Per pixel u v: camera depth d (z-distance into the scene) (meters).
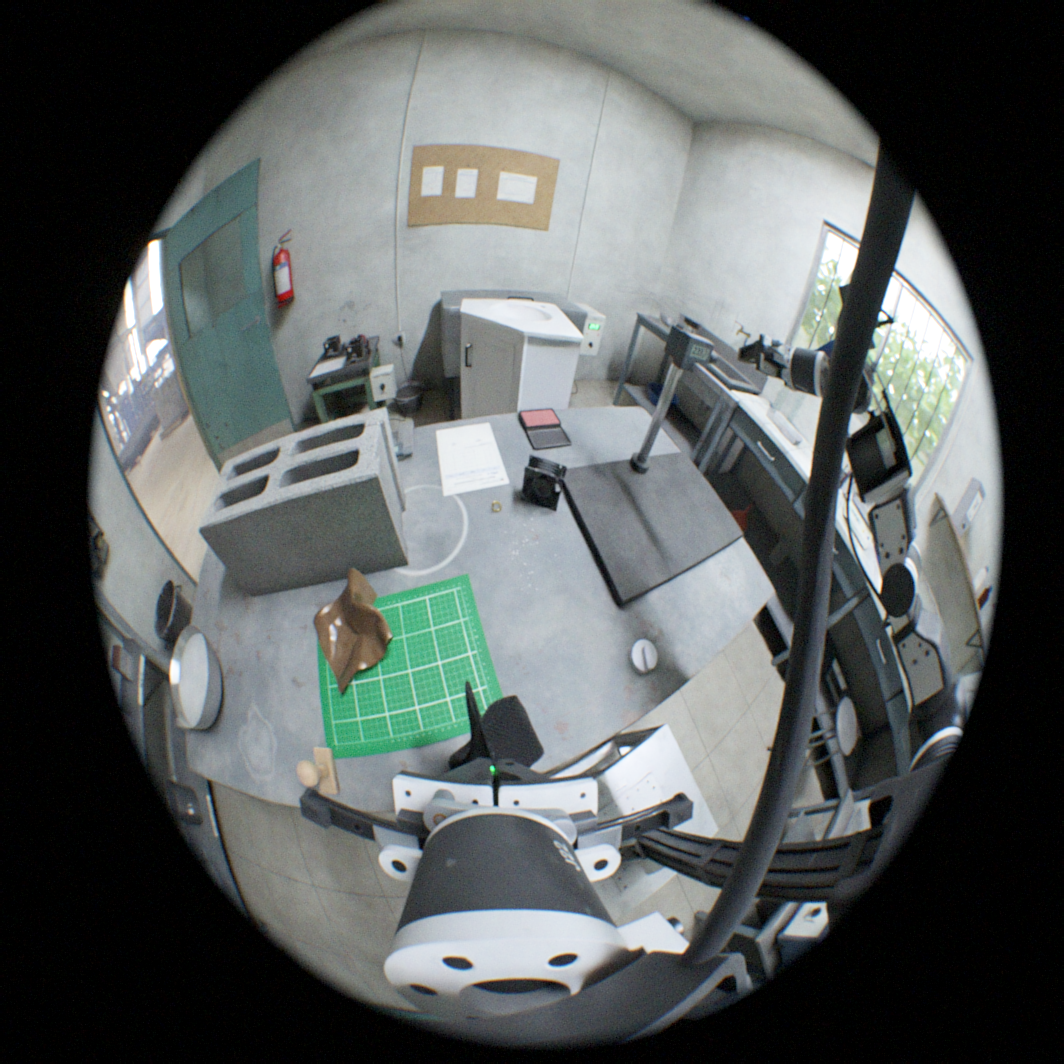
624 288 2.258
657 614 0.468
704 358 0.457
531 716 0.339
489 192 1.317
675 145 1.170
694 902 0.387
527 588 0.463
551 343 1.072
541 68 0.569
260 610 0.300
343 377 1.514
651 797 0.476
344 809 0.054
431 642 0.373
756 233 1.122
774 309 1.269
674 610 0.477
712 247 1.556
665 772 0.526
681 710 1.043
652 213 1.725
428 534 0.489
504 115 0.871
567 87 0.736
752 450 1.278
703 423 2.230
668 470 0.708
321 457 0.307
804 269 0.896
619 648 0.421
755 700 1.061
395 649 0.352
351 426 0.359
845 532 0.742
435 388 2.293
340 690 0.274
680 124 0.975
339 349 1.484
